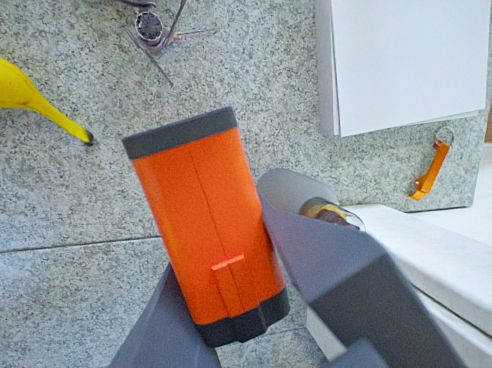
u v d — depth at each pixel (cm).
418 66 26.0
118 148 23.7
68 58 21.5
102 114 22.9
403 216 26.5
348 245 6.7
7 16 20.1
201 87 24.3
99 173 23.7
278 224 9.8
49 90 21.6
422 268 17.3
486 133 149.3
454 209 34.7
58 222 23.7
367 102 25.4
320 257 7.0
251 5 23.9
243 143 26.3
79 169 23.3
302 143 27.7
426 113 27.3
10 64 19.4
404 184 31.9
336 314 6.3
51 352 25.9
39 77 21.3
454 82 27.3
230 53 24.3
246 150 26.5
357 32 23.8
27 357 25.5
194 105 24.5
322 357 34.2
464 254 18.8
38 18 20.6
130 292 26.6
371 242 6.3
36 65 21.1
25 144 22.0
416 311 6.4
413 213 33.3
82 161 23.2
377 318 6.4
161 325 10.9
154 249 26.3
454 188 33.8
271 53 25.2
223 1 23.4
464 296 14.8
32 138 22.0
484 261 17.9
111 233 25.0
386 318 6.4
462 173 33.6
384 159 30.5
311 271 6.8
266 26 24.6
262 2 24.1
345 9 23.2
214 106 24.9
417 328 6.6
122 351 9.9
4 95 19.2
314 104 27.2
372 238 6.4
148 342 9.9
